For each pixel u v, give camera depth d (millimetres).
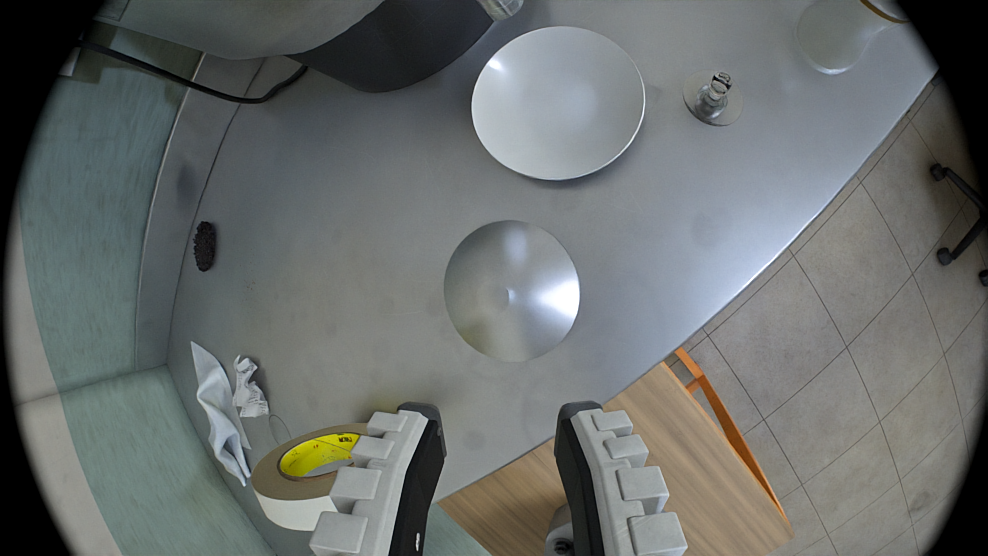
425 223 240
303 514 165
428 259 243
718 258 176
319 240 281
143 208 303
